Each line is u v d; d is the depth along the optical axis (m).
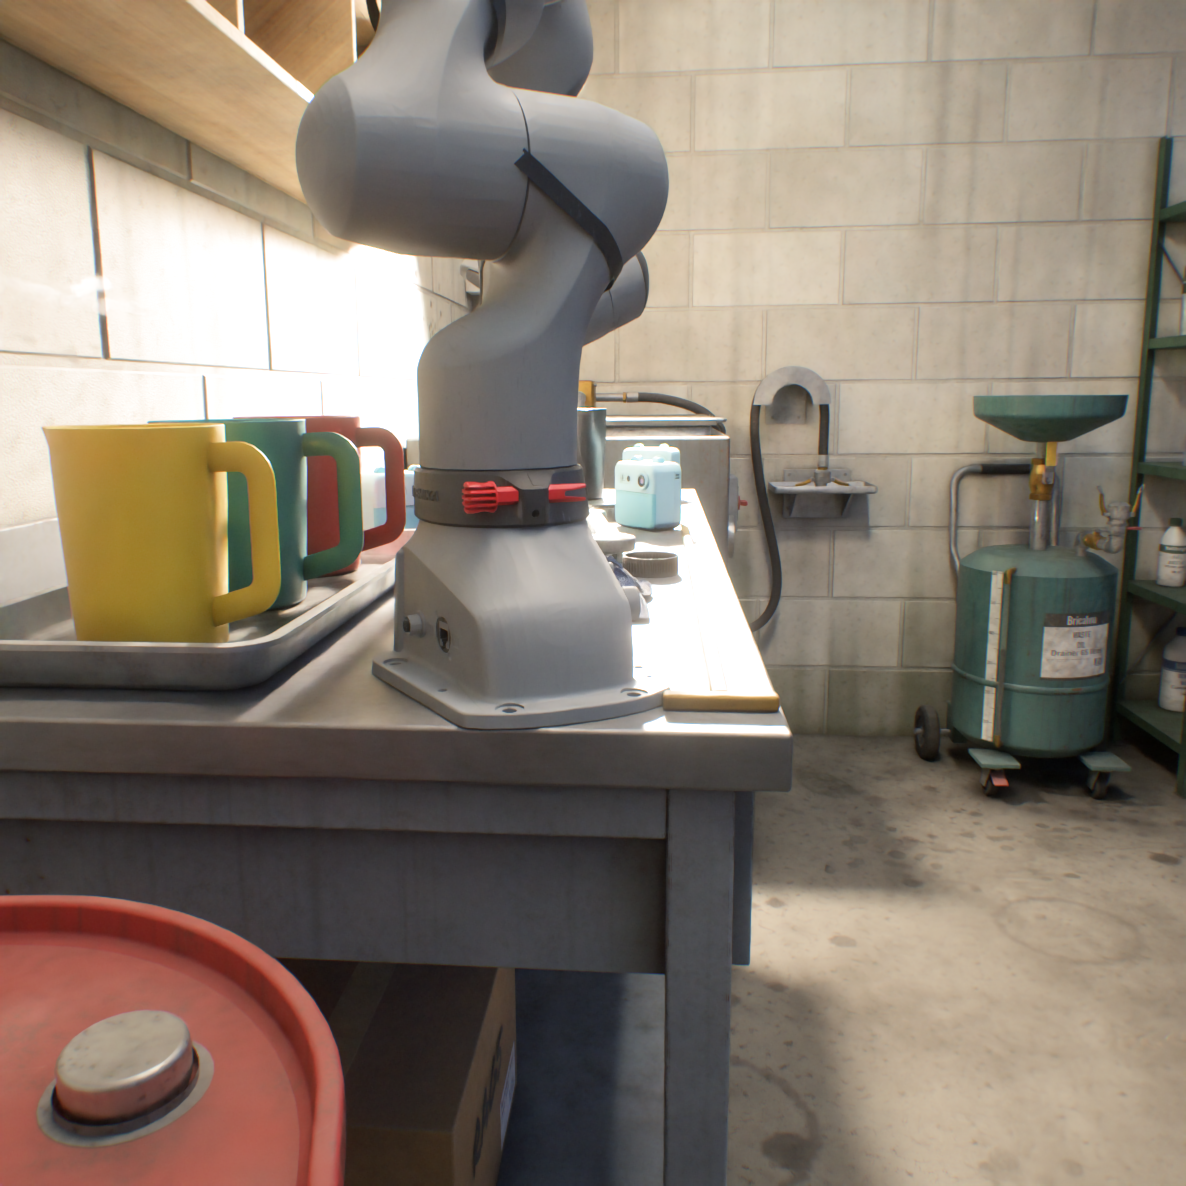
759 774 0.561
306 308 1.634
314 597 0.928
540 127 0.621
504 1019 1.237
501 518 0.631
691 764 0.563
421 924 0.657
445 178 0.595
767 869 2.304
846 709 3.196
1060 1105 1.533
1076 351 2.953
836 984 1.852
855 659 3.166
